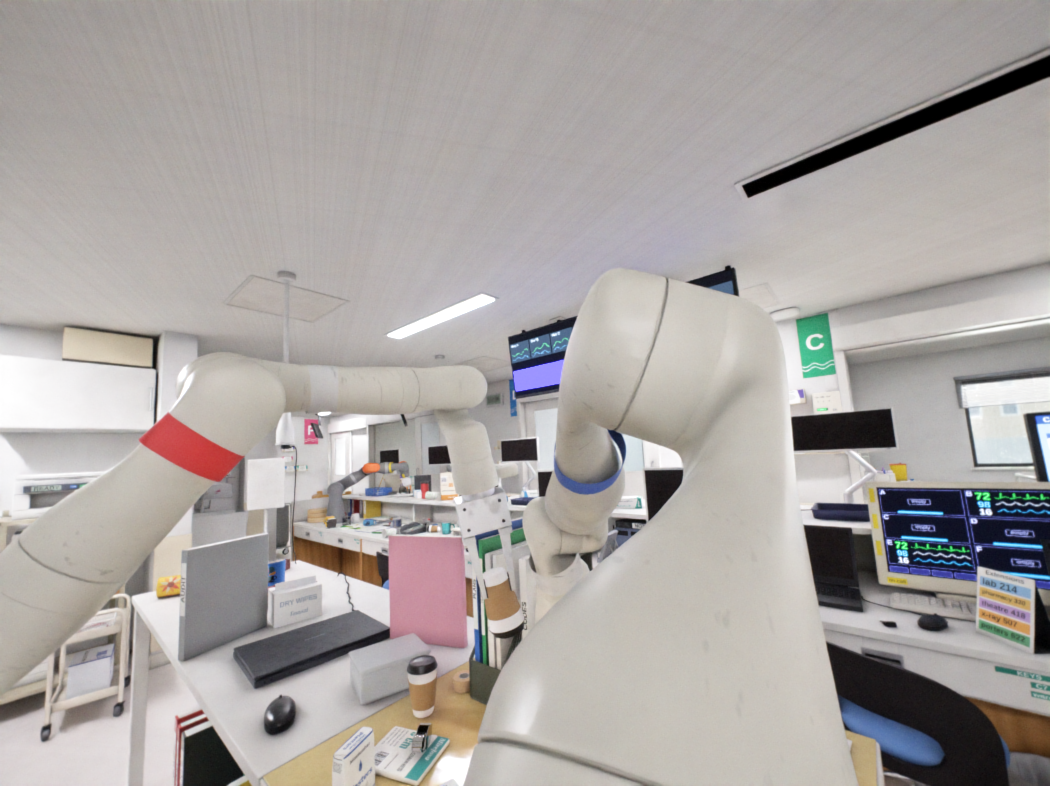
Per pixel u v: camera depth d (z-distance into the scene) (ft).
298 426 31.133
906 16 3.667
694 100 4.446
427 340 12.907
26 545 1.142
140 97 4.087
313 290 8.799
